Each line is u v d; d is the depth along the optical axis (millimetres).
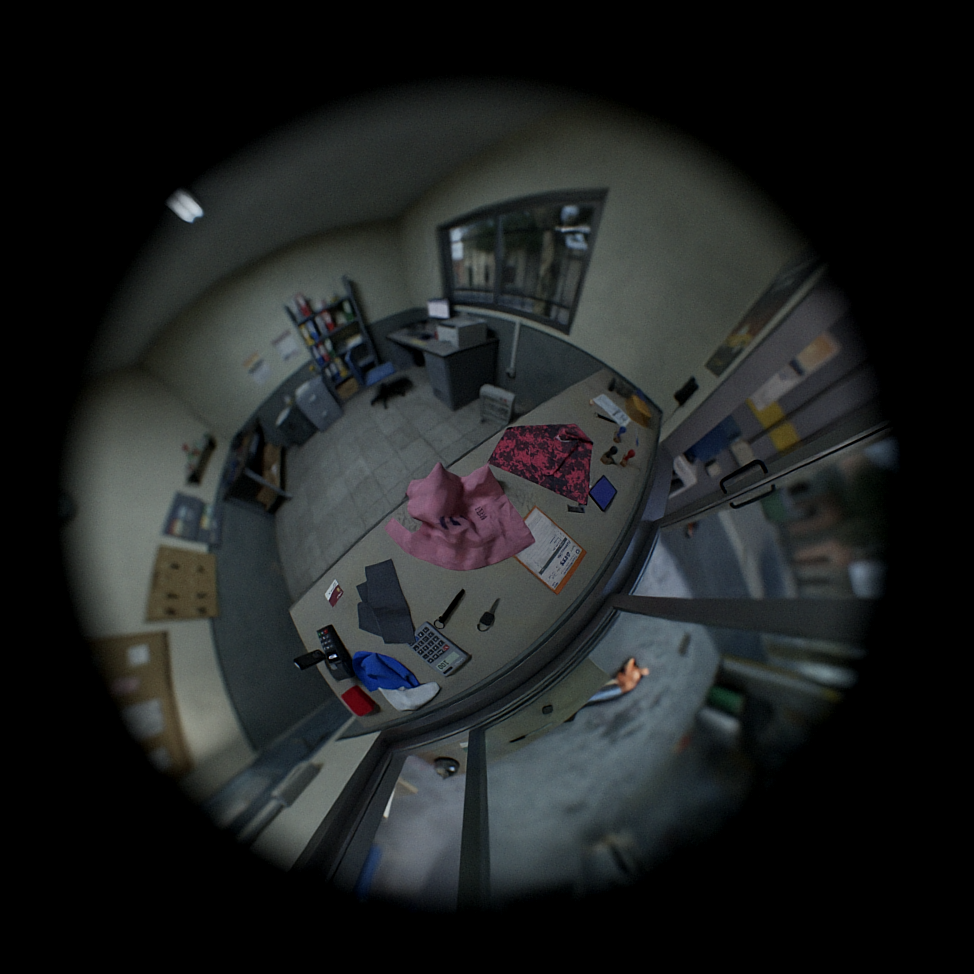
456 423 1846
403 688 259
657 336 394
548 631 343
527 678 240
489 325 1319
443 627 355
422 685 276
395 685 259
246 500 934
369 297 1166
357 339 1486
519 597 389
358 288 943
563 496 491
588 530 450
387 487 1562
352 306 1073
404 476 1604
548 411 628
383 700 235
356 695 210
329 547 1318
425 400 2024
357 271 714
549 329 959
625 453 561
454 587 401
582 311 647
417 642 328
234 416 705
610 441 581
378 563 417
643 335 464
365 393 2214
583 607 322
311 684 478
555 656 259
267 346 624
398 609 361
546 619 362
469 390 1798
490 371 1749
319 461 1723
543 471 517
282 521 1390
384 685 251
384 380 2322
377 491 1547
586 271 381
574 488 498
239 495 827
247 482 1019
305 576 1168
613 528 448
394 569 413
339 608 354
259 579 724
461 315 1343
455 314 1443
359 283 886
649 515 378
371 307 1328
